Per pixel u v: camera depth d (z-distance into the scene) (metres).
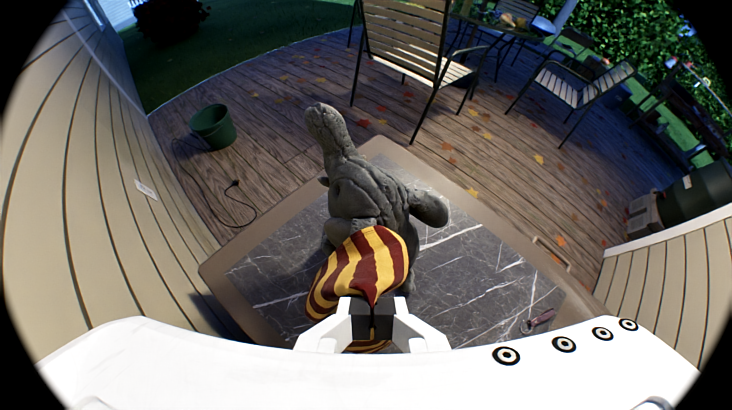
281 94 1.527
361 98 1.530
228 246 0.408
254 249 0.408
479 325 0.362
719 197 0.444
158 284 0.348
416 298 0.385
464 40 2.413
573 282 0.406
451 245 0.436
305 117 0.230
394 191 0.246
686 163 1.504
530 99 1.789
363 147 0.544
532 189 1.250
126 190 0.474
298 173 1.192
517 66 2.183
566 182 1.310
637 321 0.535
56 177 0.207
